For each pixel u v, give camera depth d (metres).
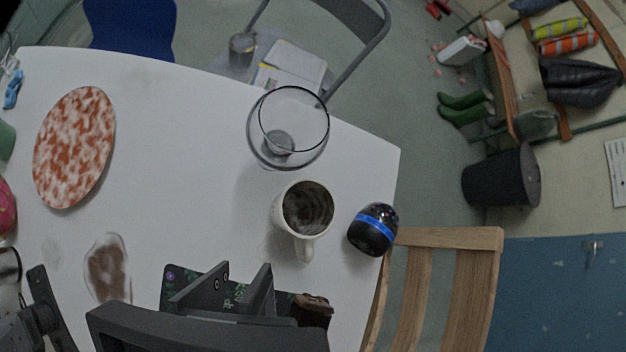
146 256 0.305
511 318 1.040
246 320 0.087
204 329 0.069
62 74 0.233
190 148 0.349
